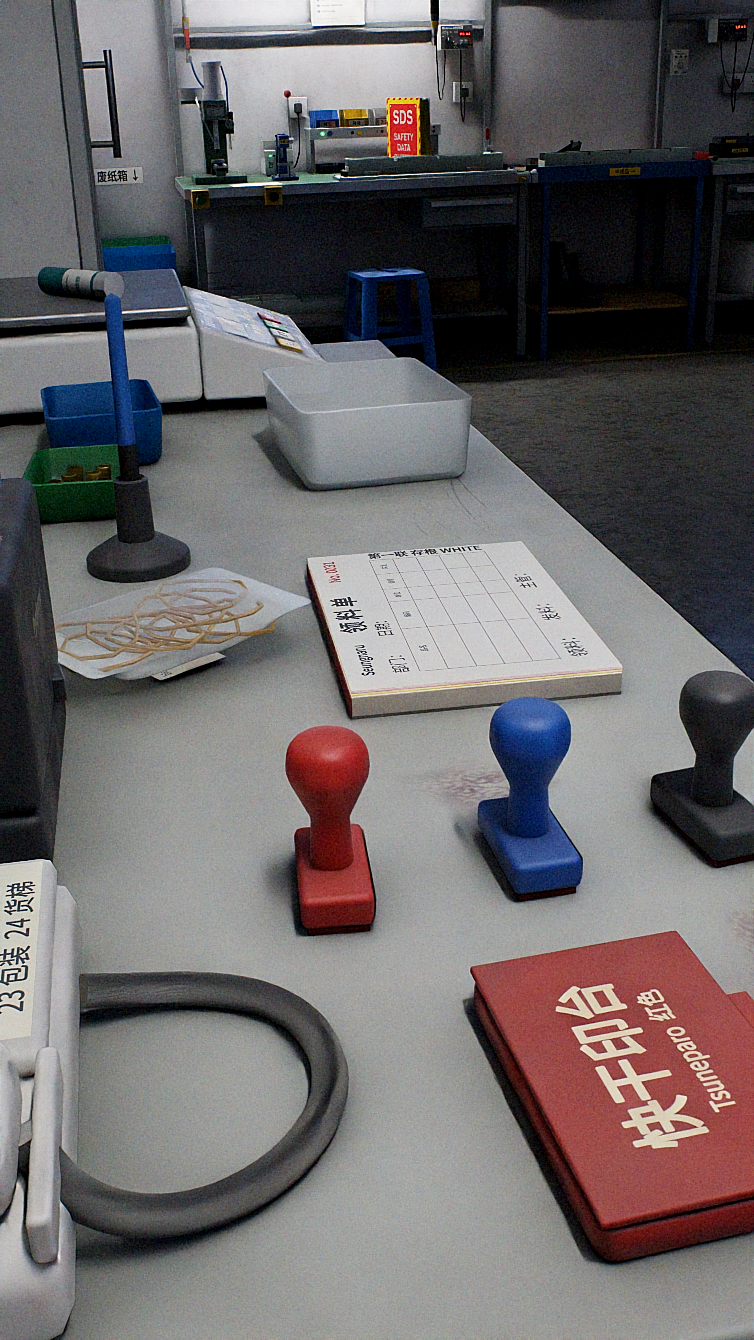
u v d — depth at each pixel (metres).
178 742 0.604
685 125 6.411
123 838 0.529
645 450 4.523
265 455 1.060
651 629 0.707
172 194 6.115
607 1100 0.362
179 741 0.605
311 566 0.771
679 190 6.532
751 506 3.916
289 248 6.306
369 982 0.440
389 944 0.459
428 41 6.051
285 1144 0.359
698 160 5.766
